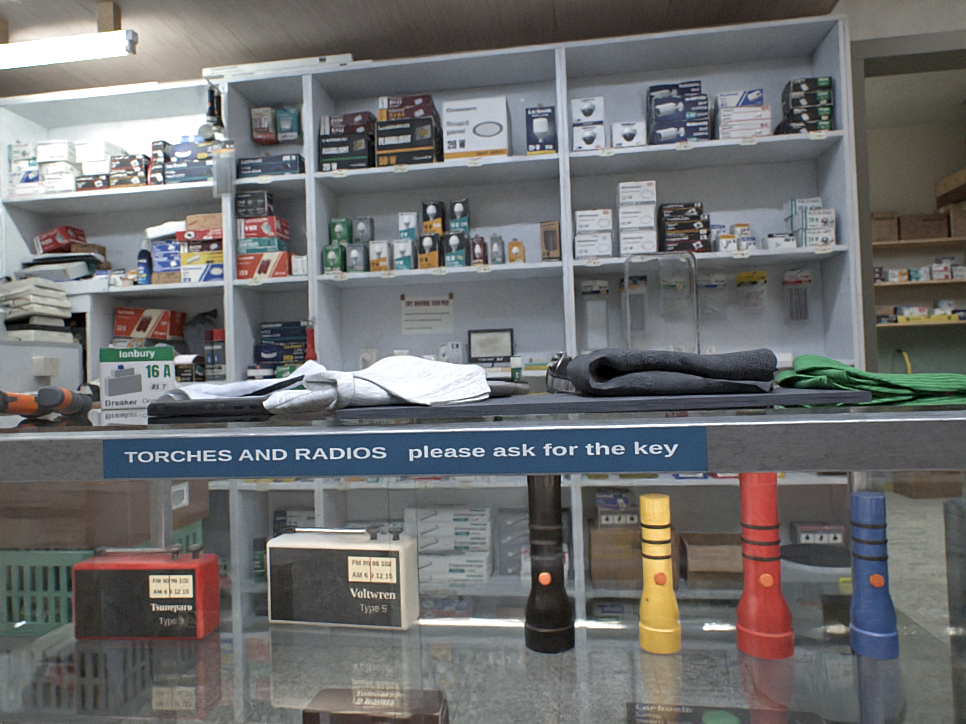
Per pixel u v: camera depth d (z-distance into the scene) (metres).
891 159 5.263
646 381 0.548
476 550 2.396
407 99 2.377
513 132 2.504
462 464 0.425
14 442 0.472
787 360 2.155
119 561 0.707
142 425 1.971
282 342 2.512
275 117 2.610
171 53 2.491
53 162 2.543
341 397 0.505
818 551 1.903
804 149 2.237
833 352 2.258
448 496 2.513
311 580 0.720
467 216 2.398
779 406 2.350
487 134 2.318
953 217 4.937
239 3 2.178
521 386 0.706
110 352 0.796
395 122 2.355
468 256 2.393
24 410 0.589
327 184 2.451
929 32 2.314
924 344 5.203
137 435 0.463
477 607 2.422
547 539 0.640
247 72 2.509
